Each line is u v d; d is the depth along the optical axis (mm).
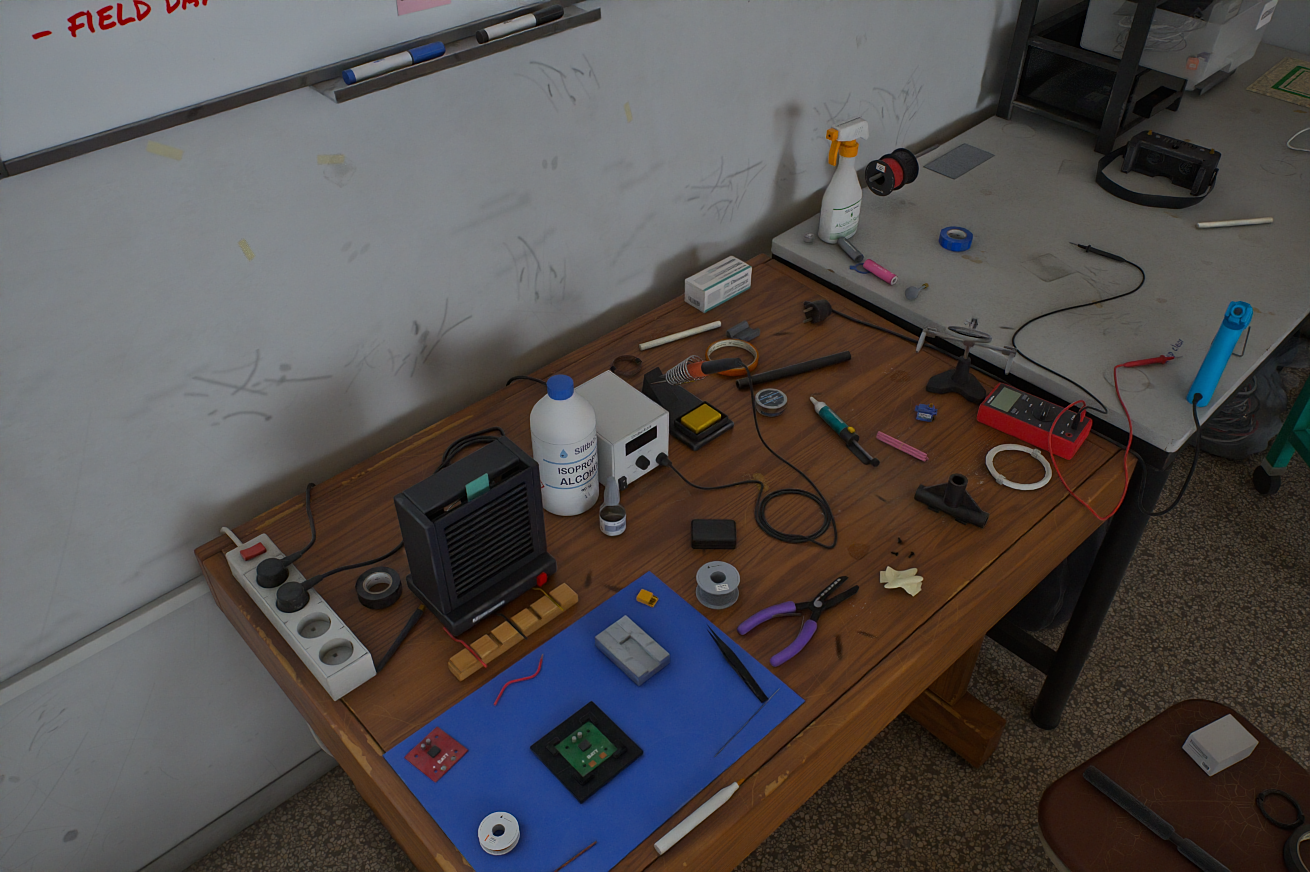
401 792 1133
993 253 1900
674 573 1367
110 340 1250
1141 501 1585
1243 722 1492
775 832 1863
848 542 1410
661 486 1488
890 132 2185
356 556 1387
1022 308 1770
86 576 1389
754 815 1141
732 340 1729
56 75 1058
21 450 1242
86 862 1646
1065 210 2018
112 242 1194
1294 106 2373
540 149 1559
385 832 1860
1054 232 1956
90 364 1248
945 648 1335
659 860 1078
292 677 1249
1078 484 1495
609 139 1645
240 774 1791
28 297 1161
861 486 1490
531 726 1193
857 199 1888
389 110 1353
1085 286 1821
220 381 1381
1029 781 1940
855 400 1633
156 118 1142
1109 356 1671
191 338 1322
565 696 1223
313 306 1423
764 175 1963
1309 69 2519
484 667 1256
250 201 1284
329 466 1584
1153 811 1390
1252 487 2525
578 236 1705
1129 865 1334
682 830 1090
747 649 1277
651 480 1498
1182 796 1406
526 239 1630
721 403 1627
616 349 1729
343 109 1308
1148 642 2178
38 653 1397
